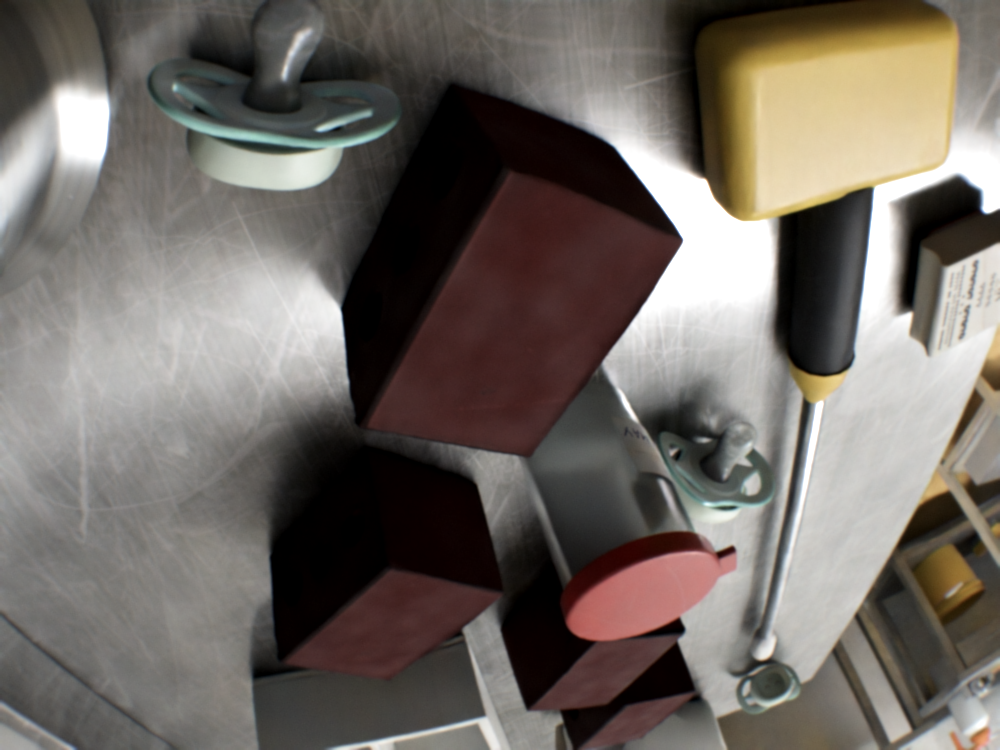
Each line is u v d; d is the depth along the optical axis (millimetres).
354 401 178
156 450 227
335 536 243
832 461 341
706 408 284
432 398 171
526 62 173
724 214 221
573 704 336
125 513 243
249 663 337
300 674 349
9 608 267
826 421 315
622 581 202
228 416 225
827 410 309
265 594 297
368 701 335
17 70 111
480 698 333
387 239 184
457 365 166
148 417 217
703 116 185
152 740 375
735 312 251
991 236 233
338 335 216
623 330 171
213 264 188
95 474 227
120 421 215
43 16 119
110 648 304
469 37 165
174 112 124
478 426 182
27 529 236
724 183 190
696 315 248
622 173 173
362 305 190
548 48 171
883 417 329
